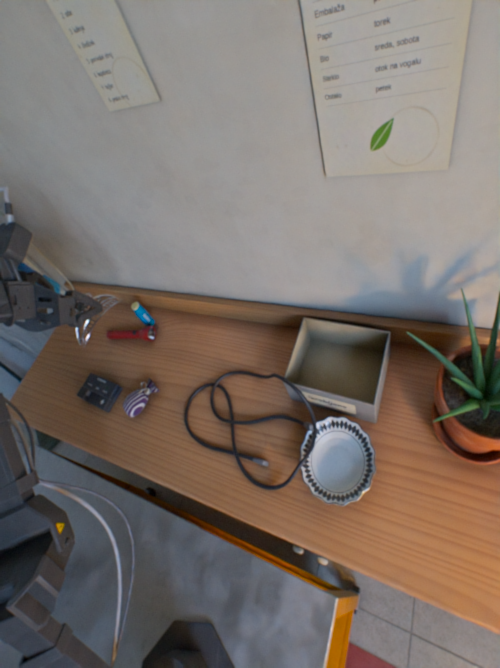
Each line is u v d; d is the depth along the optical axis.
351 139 0.398
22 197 0.765
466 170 0.384
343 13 0.311
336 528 0.539
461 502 0.504
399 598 1.117
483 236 0.440
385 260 0.531
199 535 0.753
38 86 0.505
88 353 0.926
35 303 0.517
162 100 0.450
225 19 0.351
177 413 0.740
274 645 0.617
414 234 0.475
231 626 0.652
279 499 0.587
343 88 0.359
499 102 0.325
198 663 0.611
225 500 0.616
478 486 0.507
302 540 0.546
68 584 0.793
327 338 0.693
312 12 0.318
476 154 0.367
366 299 0.620
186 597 0.701
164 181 0.567
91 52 0.428
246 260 0.655
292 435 0.635
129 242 0.753
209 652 0.635
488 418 0.453
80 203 0.703
